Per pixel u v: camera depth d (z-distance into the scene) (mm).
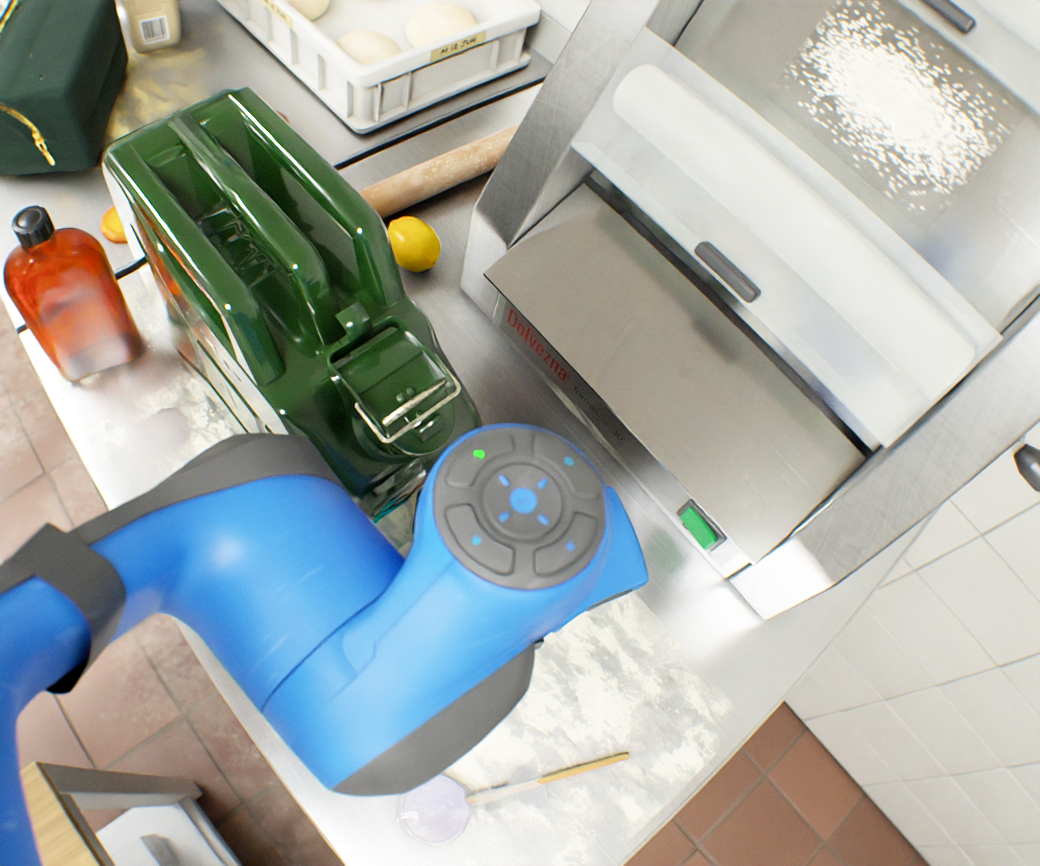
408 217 805
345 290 538
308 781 561
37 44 763
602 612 667
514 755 594
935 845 1270
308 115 933
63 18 791
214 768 1275
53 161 802
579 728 612
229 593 295
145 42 937
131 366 722
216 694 1346
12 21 784
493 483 286
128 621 278
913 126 498
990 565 877
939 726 1106
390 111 932
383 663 278
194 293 517
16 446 1522
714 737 621
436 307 808
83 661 264
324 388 500
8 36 768
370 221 500
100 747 1255
